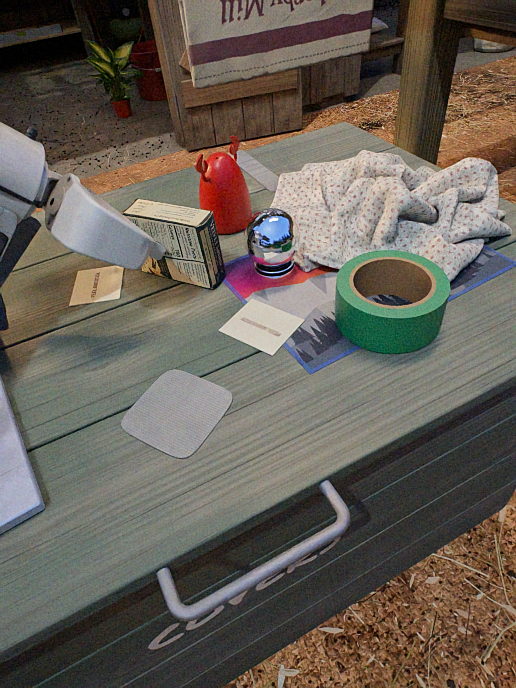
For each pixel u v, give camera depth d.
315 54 1.081
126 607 0.406
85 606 0.322
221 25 0.957
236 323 0.511
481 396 0.421
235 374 0.460
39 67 3.822
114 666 0.474
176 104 2.161
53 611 0.320
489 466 0.663
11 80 3.605
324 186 0.631
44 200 0.503
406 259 0.488
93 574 0.335
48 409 0.449
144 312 0.541
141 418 0.430
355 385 0.437
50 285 0.597
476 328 0.476
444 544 0.834
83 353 0.501
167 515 0.362
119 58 2.554
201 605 0.319
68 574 0.337
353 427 0.404
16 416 0.447
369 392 0.430
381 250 0.504
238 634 0.599
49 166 2.338
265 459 0.389
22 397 0.463
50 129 2.728
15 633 0.312
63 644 0.394
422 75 0.872
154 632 0.468
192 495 0.372
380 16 4.018
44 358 0.501
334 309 0.514
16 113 3.002
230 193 0.606
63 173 2.262
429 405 0.414
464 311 0.495
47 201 0.505
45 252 0.655
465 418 0.506
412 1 0.830
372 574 0.728
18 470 0.389
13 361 0.502
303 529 0.485
